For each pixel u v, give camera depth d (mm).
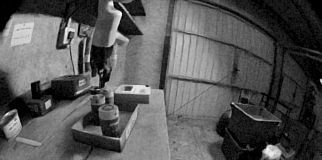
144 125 265
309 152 856
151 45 1558
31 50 165
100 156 160
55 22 236
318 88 1658
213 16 1412
